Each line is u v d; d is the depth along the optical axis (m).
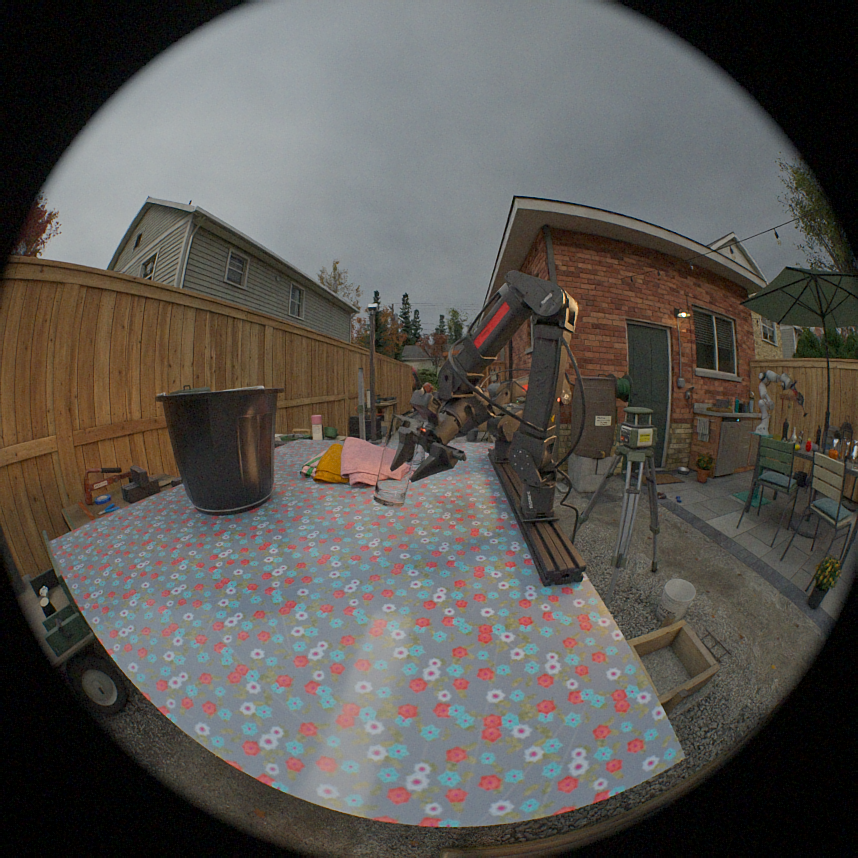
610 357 3.031
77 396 0.667
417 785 0.068
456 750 0.103
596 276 2.918
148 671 0.081
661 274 2.765
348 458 0.758
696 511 1.802
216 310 1.943
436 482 0.752
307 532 0.457
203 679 0.116
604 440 2.596
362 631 0.243
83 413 0.721
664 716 0.071
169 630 0.152
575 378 2.824
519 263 4.193
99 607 0.102
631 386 2.716
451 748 0.105
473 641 0.231
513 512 0.541
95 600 0.105
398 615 0.274
